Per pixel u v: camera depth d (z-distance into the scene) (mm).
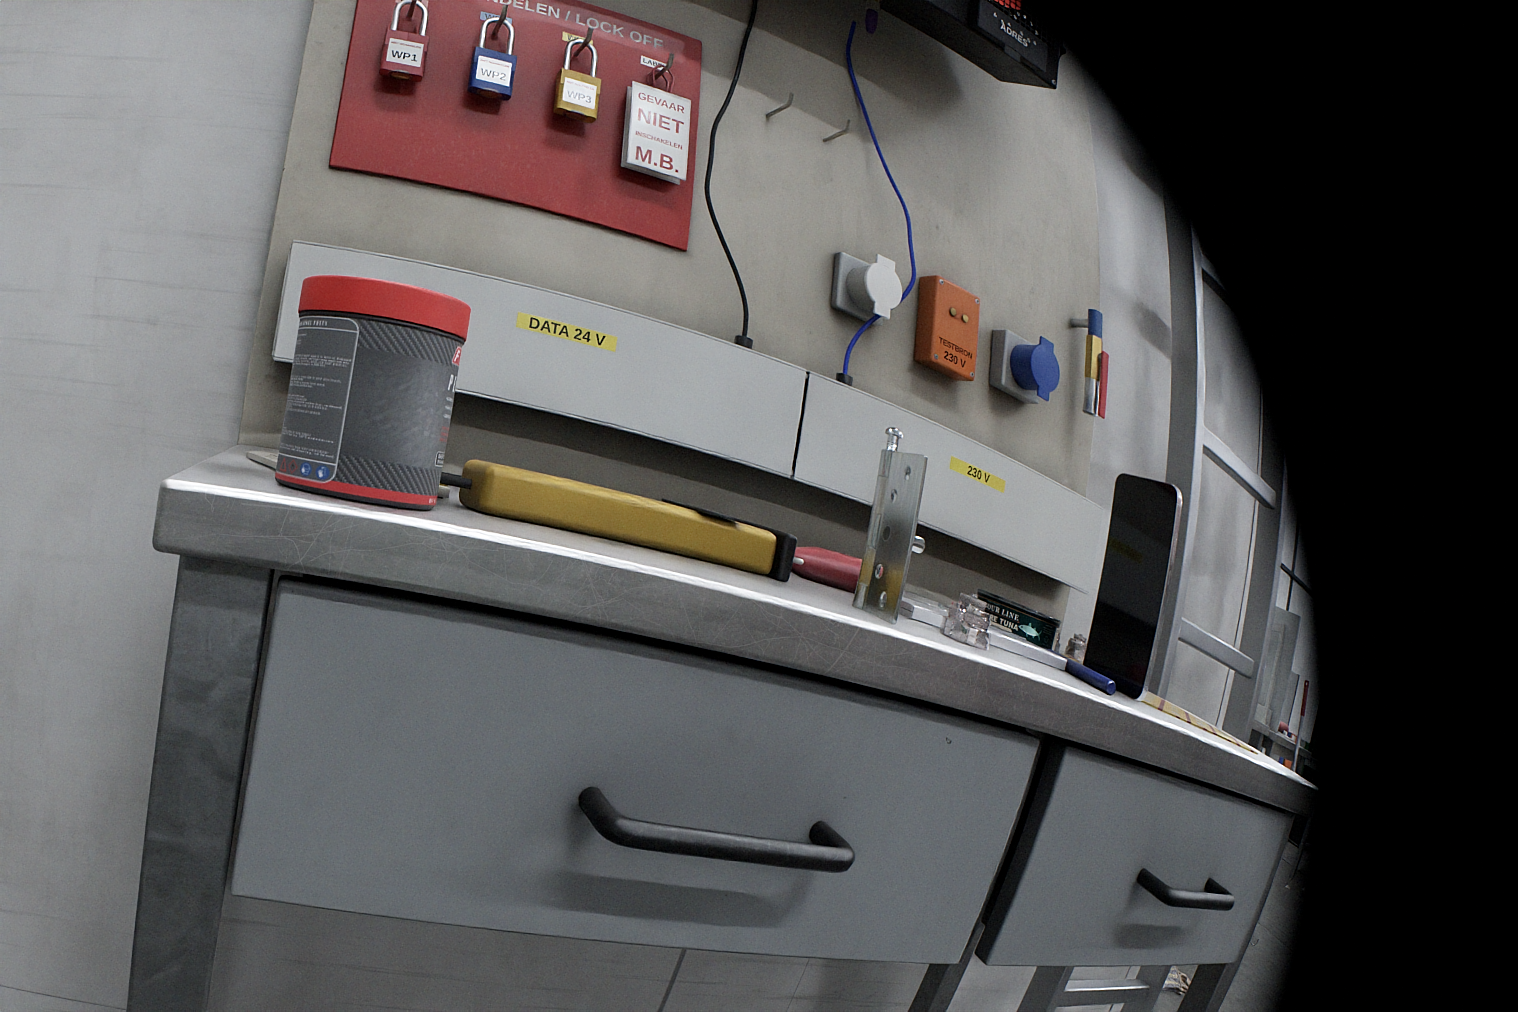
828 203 729
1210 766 394
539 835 426
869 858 427
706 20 673
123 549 942
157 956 461
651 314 783
